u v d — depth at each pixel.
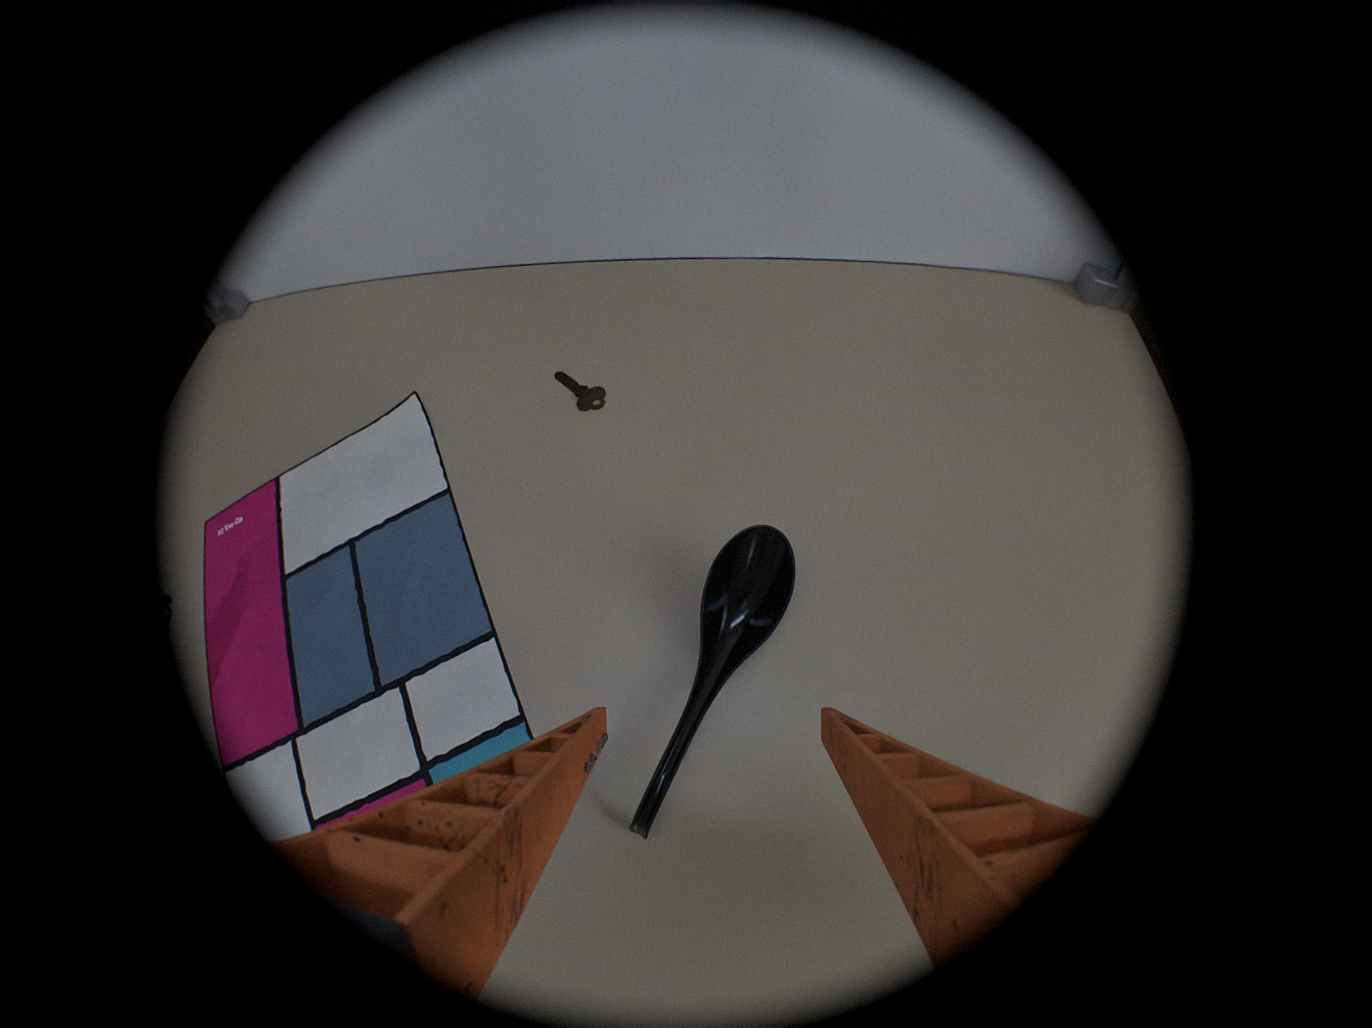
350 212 0.374
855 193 0.331
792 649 0.247
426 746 0.239
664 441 0.316
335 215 0.376
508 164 0.336
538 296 0.400
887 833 0.090
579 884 0.205
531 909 0.201
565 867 0.209
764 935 0.189
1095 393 0.302
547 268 0.418
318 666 0.265
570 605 0.269
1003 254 0.351
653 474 0.305
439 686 0.254
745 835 0.209
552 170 0.340
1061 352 0.322
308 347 0.410
